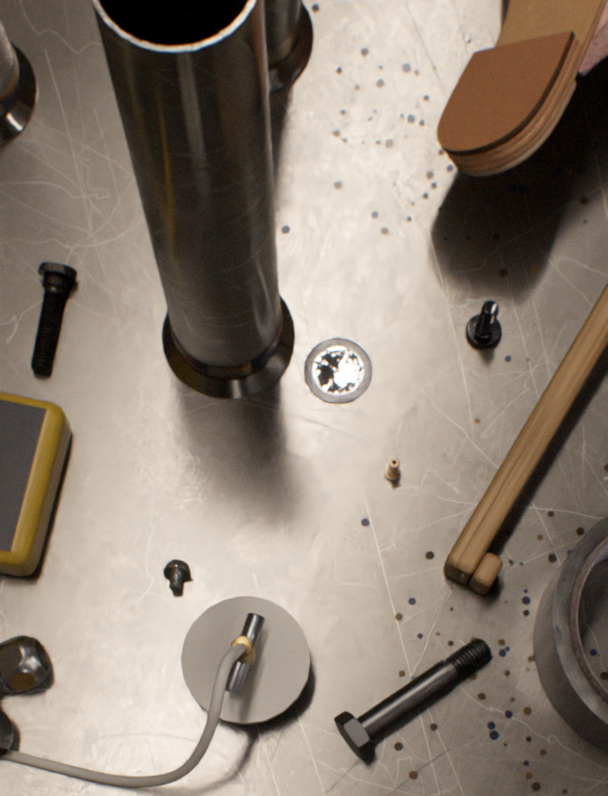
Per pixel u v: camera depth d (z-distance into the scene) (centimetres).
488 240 76.1
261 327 69.2
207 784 72.1
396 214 76.3
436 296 75.7
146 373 75.2
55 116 77.3
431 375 75.1
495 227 76.2
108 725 72.6
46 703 72.8
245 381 74.2
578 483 74.2
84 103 77.4
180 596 73.5
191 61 45.9
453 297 75.7
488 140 68.0
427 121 77.1
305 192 76.6
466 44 77.7
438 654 73.0
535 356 75.2
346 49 77.7
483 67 71.1
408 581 73.5
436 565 73.6
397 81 77.4
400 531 73.9
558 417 71.8
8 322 75.7
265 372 74.4
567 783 72.0
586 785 71.9
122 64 47.2
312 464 74.4
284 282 75.9
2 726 70.3
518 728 72.4
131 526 74.1
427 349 75.3
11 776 72.3
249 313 66.6
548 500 74.0
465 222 76.2
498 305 75.6
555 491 74.1
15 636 71.7
